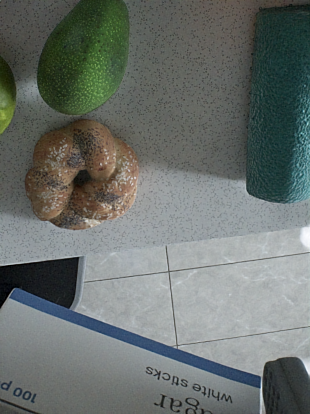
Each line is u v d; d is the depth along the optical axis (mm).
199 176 433
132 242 458
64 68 326
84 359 156
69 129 389
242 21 376
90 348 161
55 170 393
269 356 1785
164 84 394
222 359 1774
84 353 158
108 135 391
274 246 1567
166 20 372
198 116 408
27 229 445
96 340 165
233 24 377
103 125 395
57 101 339
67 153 385
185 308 1654
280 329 1729
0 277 1247
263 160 392
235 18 375
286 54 356
